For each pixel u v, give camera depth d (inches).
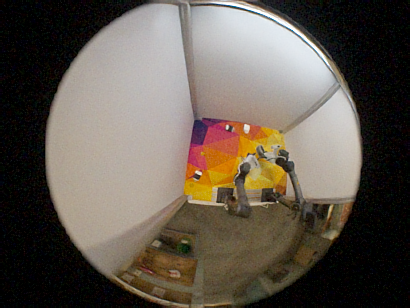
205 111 35.28
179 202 20.52
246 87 21.59
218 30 8.02
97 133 3.40
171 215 14.34
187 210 58.46
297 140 28.00
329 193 8.83
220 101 29.09
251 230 52.86
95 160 3.39
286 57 8.57
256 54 11.51
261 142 36.54
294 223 49.52
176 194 23.03
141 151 8.63
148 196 10.06
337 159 7.97
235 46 11.12
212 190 32.13
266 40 7.14
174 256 22.22
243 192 18.46
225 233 53.33
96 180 3.36
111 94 3.70
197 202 31.16
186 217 57.07
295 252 33.53
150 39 4.07
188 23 6.05
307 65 6.47
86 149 2.66
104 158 4.16
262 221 54.34
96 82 2.10
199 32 8.80
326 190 10.49
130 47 2.88
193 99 27.96
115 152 5.20
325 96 9.10
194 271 19.52
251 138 36.97
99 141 3.65
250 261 42.23
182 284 13.74
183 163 28.68
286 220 51.99
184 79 17.84
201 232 53.91
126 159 6.49
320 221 27.08
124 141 6.09
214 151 35.65
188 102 25.32
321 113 13.66
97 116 3.14
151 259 20.49
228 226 54.87
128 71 4.24
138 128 7.69
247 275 34.30
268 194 27.83
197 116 36.43
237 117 36.02
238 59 14.15
